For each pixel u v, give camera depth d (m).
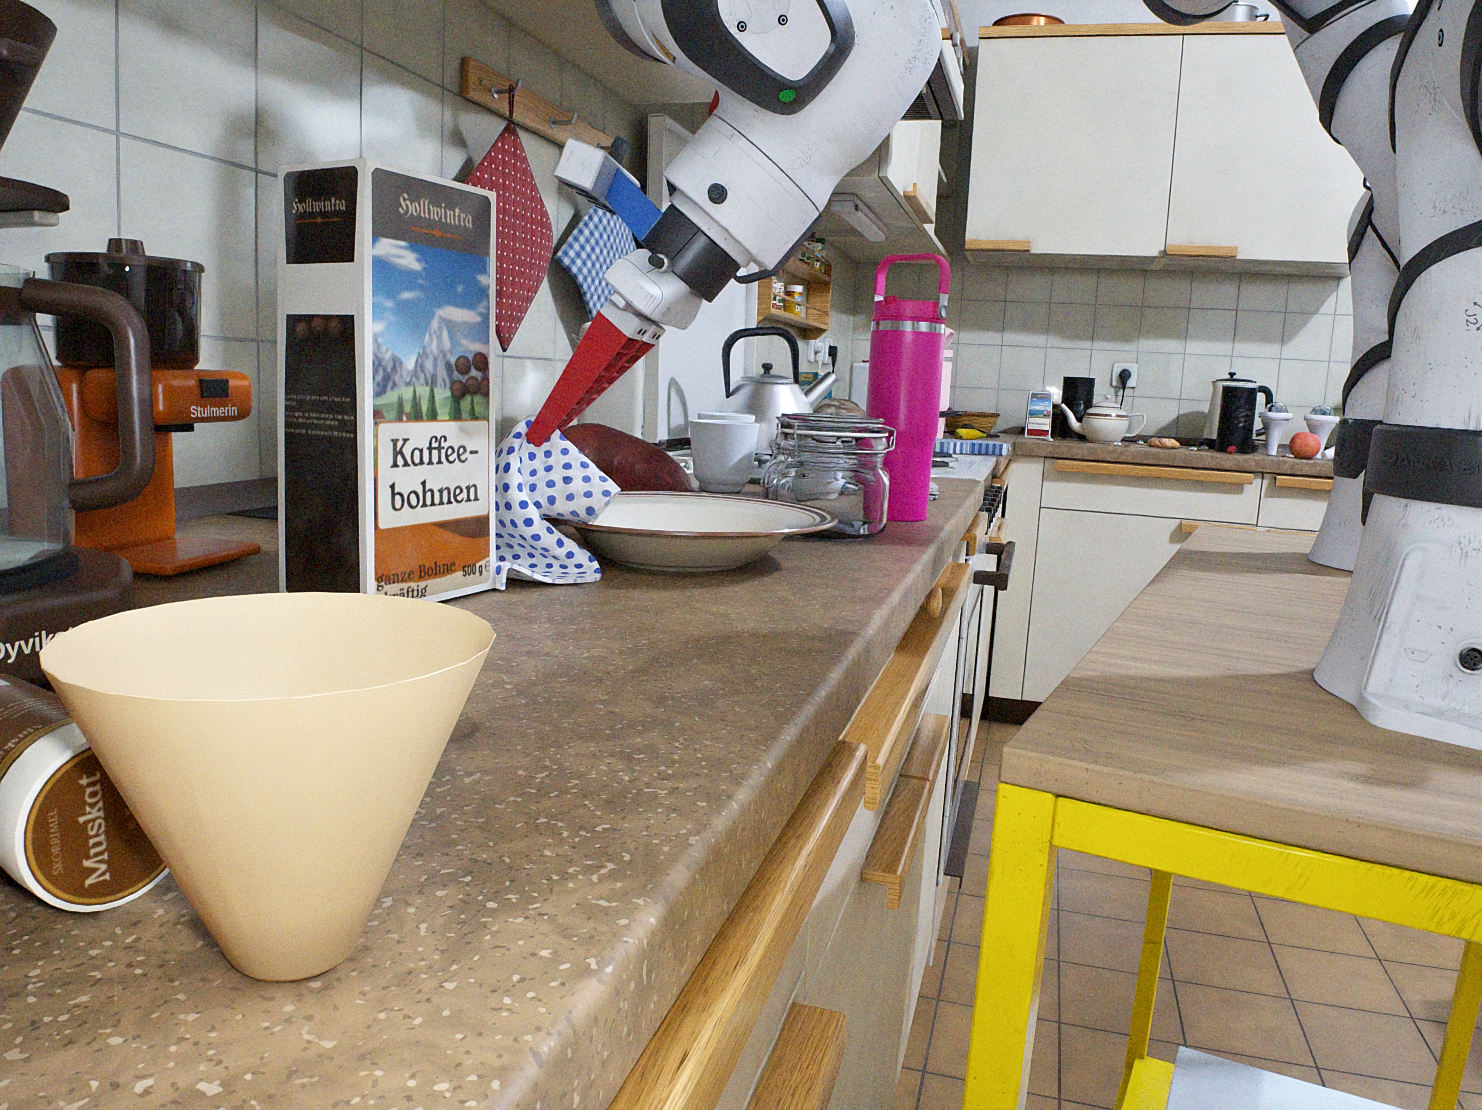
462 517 0.589
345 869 0.207
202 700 0.173
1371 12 0.865
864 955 0.848
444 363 0.561
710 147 0.593
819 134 0.587
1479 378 0.464
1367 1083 1.525
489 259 0.585
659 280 0.595
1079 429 3.181
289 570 0.553
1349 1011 1.717
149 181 0.790
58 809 0.228
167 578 0.611
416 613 0.256
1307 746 0.442
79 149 0.727
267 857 0.195
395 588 0.547
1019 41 3.090
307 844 0.197
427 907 0.253
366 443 0.519
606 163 0.604
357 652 0.257
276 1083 0.186
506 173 1.232
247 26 0.868
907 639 0.882
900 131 2.256
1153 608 0.728
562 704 0.416
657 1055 0.272
